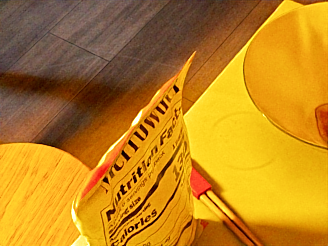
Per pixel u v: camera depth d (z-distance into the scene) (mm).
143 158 576
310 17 816
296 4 940
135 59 1931
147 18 2018
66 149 1770
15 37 2003
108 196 546
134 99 1851
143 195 592
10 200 1147
